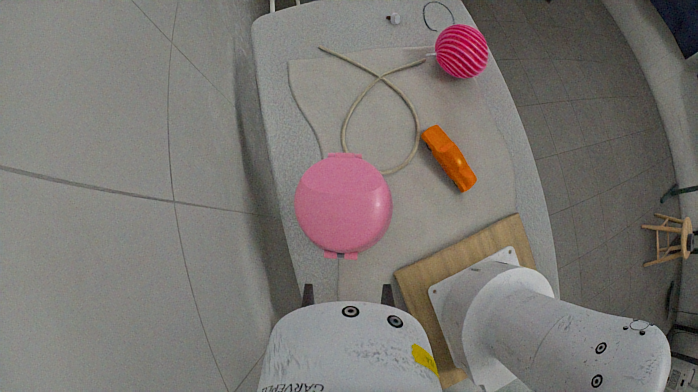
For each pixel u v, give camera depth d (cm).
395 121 36.1
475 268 30.6
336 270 34.6
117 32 14.7
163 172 22.2
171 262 20.5
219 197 33.8
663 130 122.9
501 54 129.4
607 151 122.7
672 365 74.9
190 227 25.2
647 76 123.9
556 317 15.5
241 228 38.8
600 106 125.6
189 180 27.0
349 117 36.3
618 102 125.8
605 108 125.4
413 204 35.1
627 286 113.8
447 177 35.3
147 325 14.9
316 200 16.1
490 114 35.9
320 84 36.9
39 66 6.5
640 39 110.7
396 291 34.1
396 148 35.8
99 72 13.2
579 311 14.4
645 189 119.3
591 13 134.3
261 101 37.1
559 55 129.3
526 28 131.3
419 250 34.5
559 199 121.1
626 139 123.1
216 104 38.2
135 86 18.4
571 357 11.1
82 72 11.2
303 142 36.2
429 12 37.9
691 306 82.3
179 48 27.1
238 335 28.2
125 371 10.8
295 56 37.5
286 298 50.7
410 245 34.6
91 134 12.8
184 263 22.5
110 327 11.2
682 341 81.8
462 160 31.9
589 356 9.7
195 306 22.1
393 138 35.9
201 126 32.0
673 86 91.1
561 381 10.9
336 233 16.0
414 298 32.3
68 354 6.8
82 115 11.7
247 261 37.8
